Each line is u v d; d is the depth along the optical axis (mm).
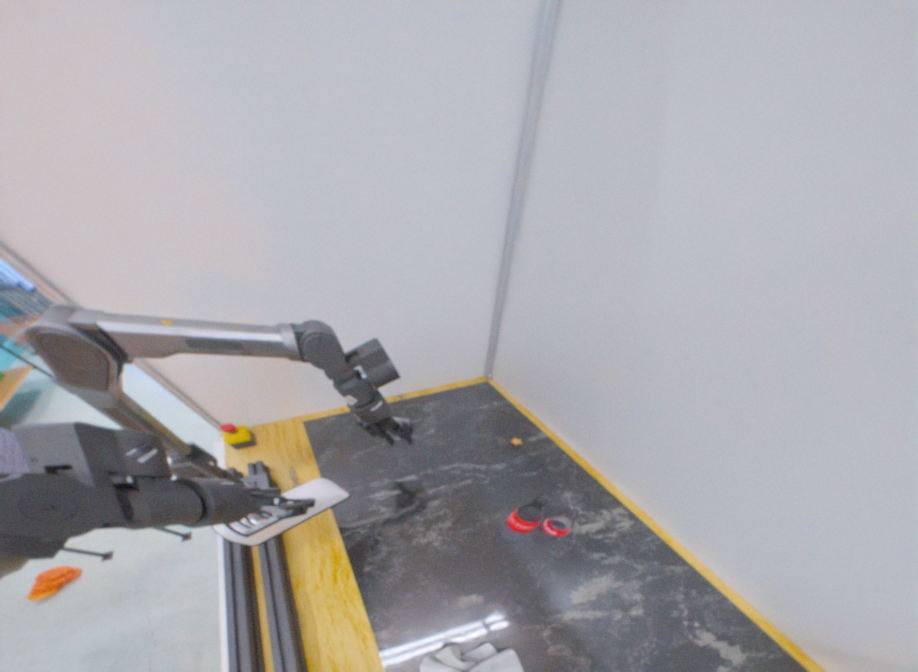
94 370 314
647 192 381
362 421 525
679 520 562
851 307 280
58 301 487
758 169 293
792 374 336
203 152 405
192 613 1328
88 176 394
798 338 320
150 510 232
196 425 2160
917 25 204
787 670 449
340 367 398
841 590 385
